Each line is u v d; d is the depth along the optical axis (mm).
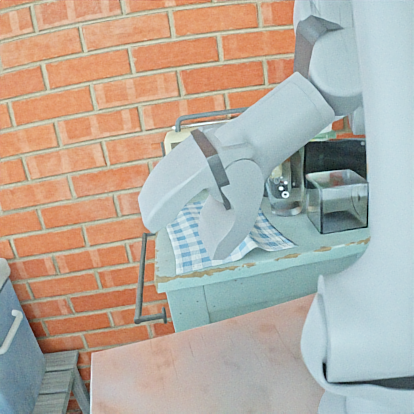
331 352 180
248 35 826
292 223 606
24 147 841
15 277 957
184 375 320
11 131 823
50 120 832
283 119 337
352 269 203
